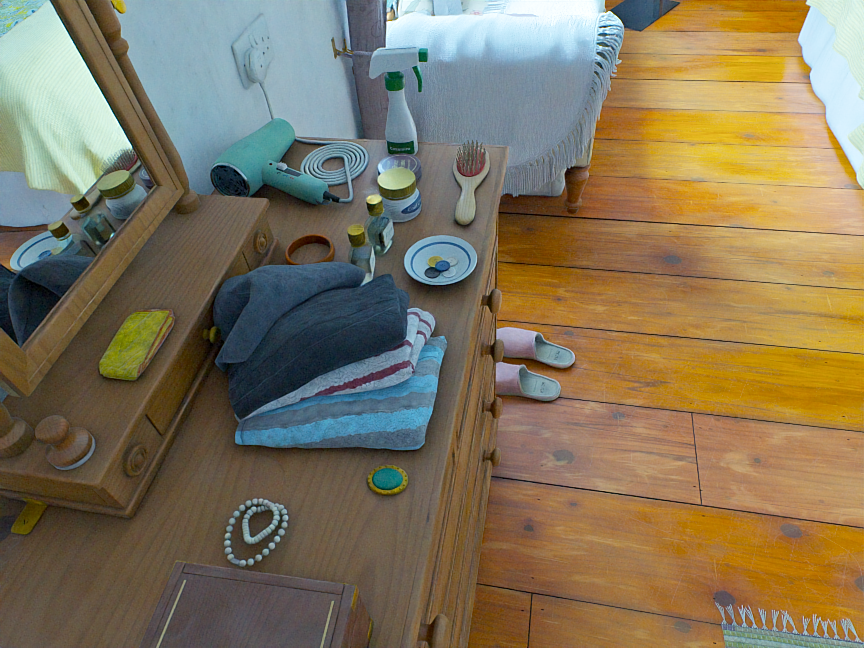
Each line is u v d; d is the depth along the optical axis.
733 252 2.154
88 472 0.591
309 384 0.684
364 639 0.527
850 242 2.150
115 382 0.664
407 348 0.685
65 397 0.655
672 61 3.132
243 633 0.465
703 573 1.432
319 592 0.481
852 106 2.447
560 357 1.868
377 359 0.681
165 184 0.784
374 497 0.645
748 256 2.136
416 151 1.076
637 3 3.625
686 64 3.101
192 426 0.721
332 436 0.672
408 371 0.676
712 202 2.347
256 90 1.213
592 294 2.062
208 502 0.654
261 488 0.661
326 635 0.460
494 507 1.575
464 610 1.287
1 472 0.602
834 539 1.466
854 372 1.782
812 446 1.633
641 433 1.693
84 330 0.721
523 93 1.829
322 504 0.644
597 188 2.454
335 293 0.742
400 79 0.978
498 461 1.404
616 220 2.320
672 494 1.567
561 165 1.989
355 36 1.614
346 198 1.007
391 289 0.731
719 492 1.563
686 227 2.261
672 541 1.487
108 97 0.691
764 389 1.763
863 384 1.753
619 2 3.675
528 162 2.009
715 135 2.654
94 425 0.628
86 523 0.647
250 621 0.470
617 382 1.812
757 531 1.490
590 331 1.952
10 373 0.578
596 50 1.718
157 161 0.767
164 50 0.925
